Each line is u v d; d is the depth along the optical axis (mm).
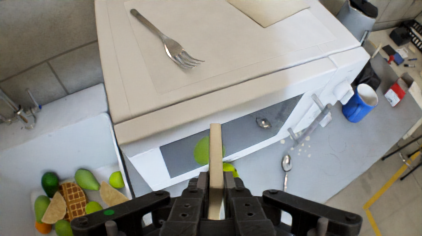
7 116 509
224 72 313
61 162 696
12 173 604
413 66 1017
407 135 775
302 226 95
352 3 656
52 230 672
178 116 276
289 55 342
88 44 542
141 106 277
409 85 668
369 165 543
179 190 488
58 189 731
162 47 330
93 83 662
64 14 436
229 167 458
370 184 1423
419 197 1358
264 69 322
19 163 587
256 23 376
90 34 521
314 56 348
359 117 579
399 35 1116
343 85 399
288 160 536
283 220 466
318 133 586
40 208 626
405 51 1098
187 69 311
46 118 588
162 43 335
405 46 1130
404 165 1510
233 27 365
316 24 396
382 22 1139
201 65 316
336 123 607
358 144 576
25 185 693
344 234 76
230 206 113
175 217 84
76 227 75
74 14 452
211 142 168
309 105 430
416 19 1356
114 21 359
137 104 278
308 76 326
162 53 324
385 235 1208
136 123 266
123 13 372
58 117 594
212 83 302
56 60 524
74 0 423
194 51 330
